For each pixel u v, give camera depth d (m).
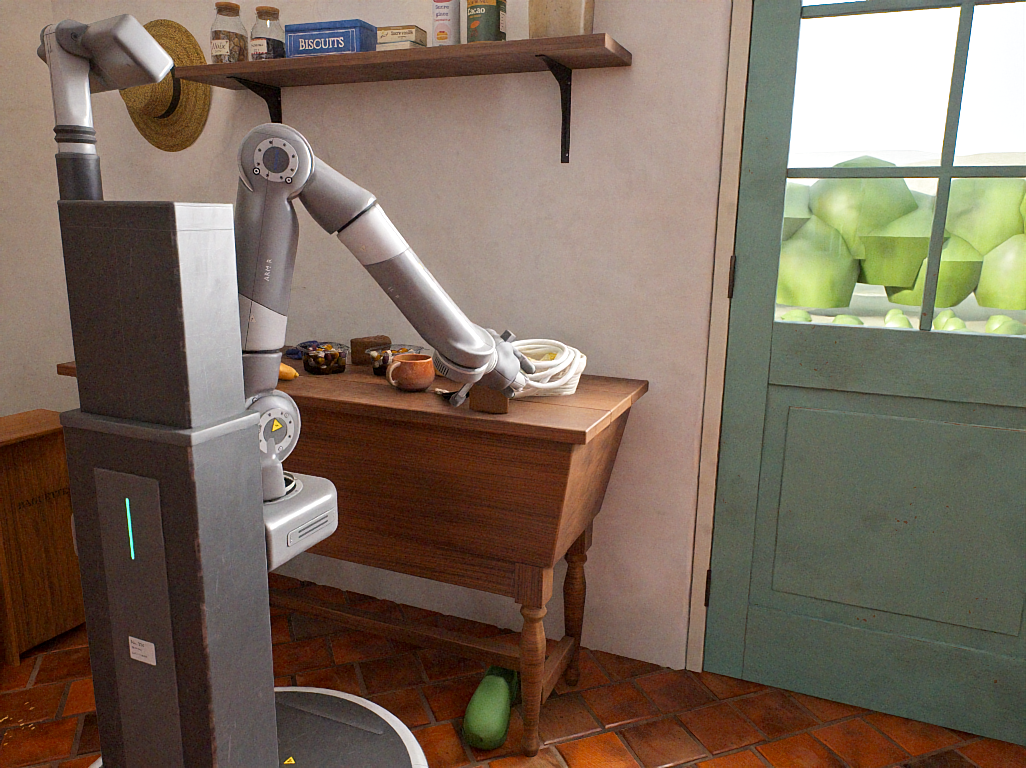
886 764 1.700
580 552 1.860
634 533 2.018
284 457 1.160
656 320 1.885
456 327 1.182
